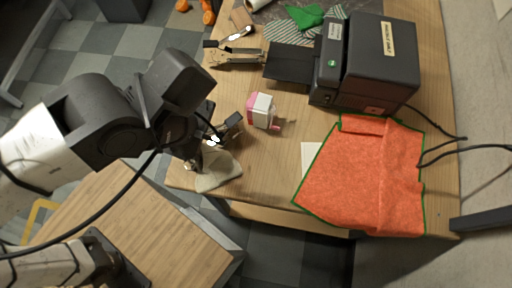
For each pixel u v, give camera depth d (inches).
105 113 8.89
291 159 25.86
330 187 24.80
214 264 22.82
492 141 22.06
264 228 57.93
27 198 8.75
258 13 32.07
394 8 32.69
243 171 25.46
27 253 7.52
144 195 24.84
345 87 23.77
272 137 26.64
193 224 23.95
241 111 27.62
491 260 19.55
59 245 15.62
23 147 8.04
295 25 30.74
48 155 8.09
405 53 22.55
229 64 29.08
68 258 15.35
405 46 22.82
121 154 10.10
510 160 19.58
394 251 36.97
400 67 22.03
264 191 24.81
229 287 53.97
